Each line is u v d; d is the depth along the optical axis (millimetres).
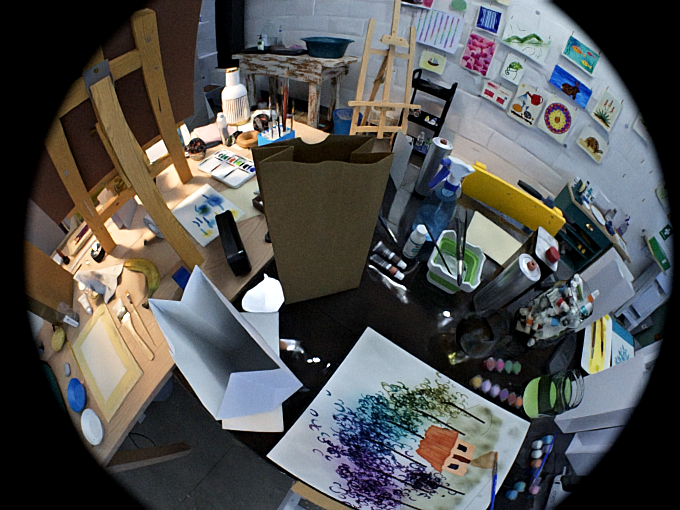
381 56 1667
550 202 786
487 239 631
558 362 420
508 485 266
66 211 272
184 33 262
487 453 311
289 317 456
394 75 1758
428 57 1452
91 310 371
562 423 329
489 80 1317
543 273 379
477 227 652
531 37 821
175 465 648
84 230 495
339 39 1546
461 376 422
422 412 363
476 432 339
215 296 263
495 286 433
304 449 309
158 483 538
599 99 762
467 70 1380
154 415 775
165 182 660
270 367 394
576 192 1289
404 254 566
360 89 1369
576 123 1062
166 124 415
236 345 365
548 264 365
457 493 263
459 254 475
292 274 400
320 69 1497
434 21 1165
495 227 666
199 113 1453
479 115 1606
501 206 746
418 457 314
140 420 723
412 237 516
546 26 676
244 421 332
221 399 192
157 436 712
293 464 290
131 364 345
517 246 637
